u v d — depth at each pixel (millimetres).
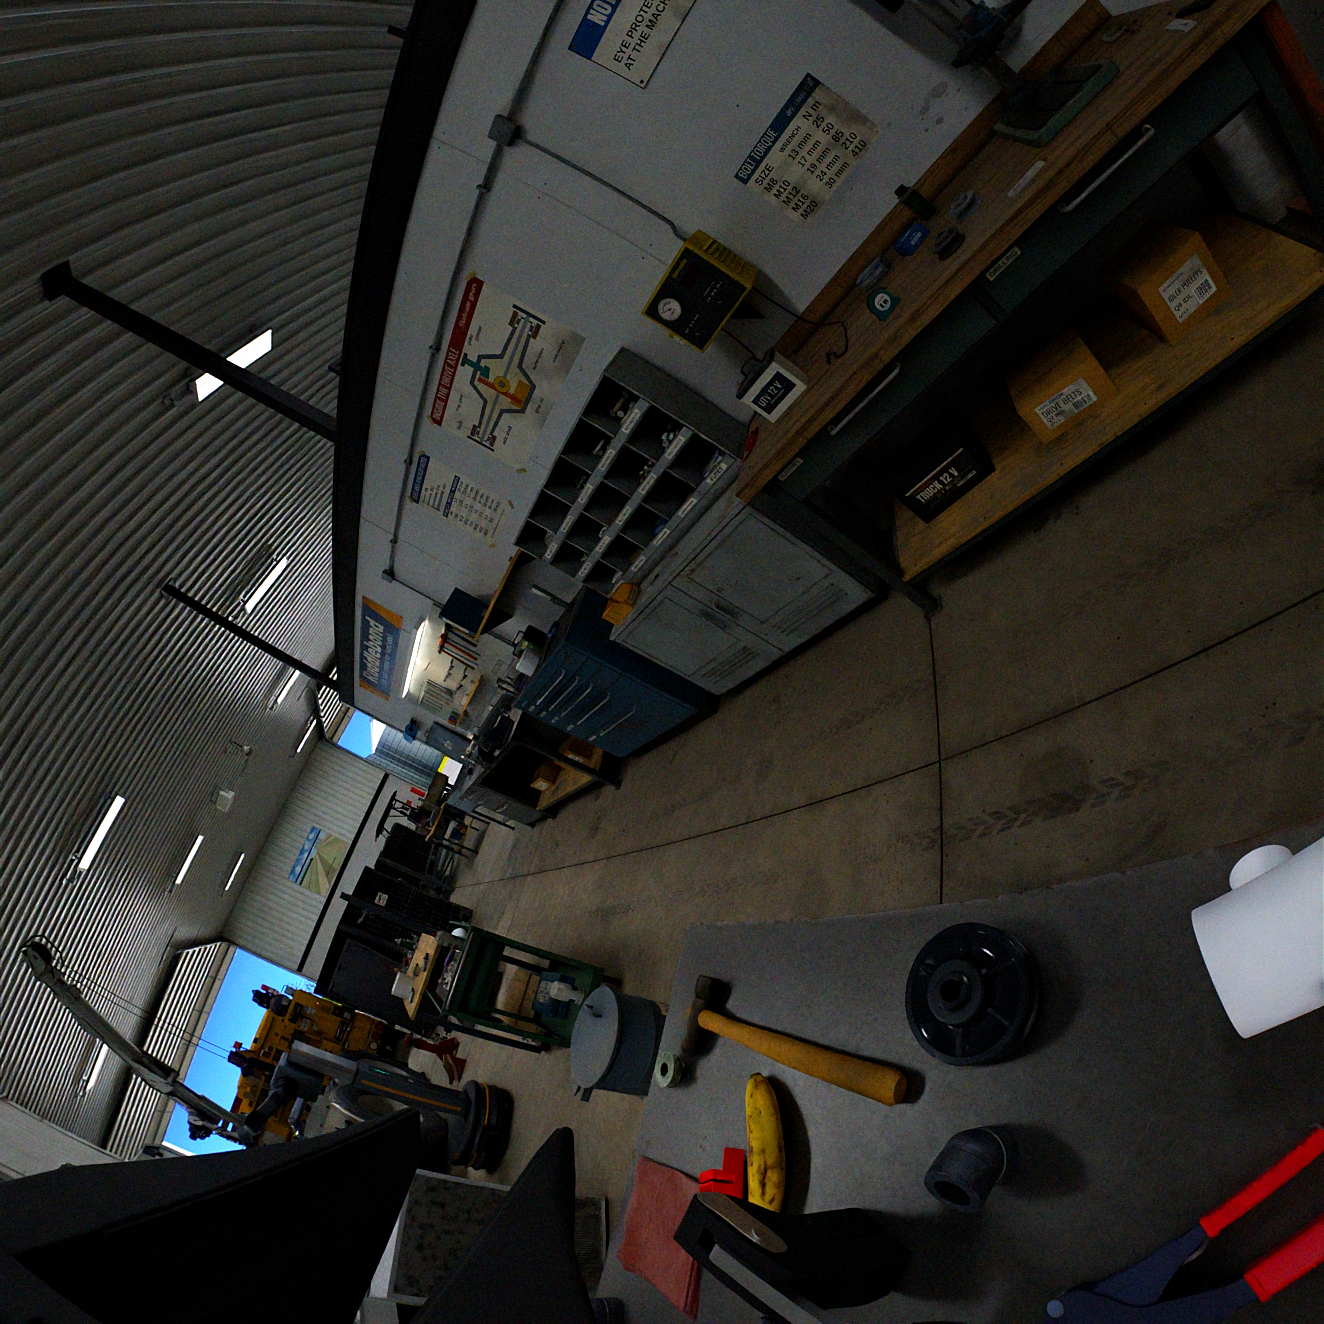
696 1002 644
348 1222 54
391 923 5520
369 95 3644
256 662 9347
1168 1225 153
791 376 1506
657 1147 570
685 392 2060
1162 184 1014
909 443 1723
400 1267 1030
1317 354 771
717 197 1508
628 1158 1671
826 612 2261
